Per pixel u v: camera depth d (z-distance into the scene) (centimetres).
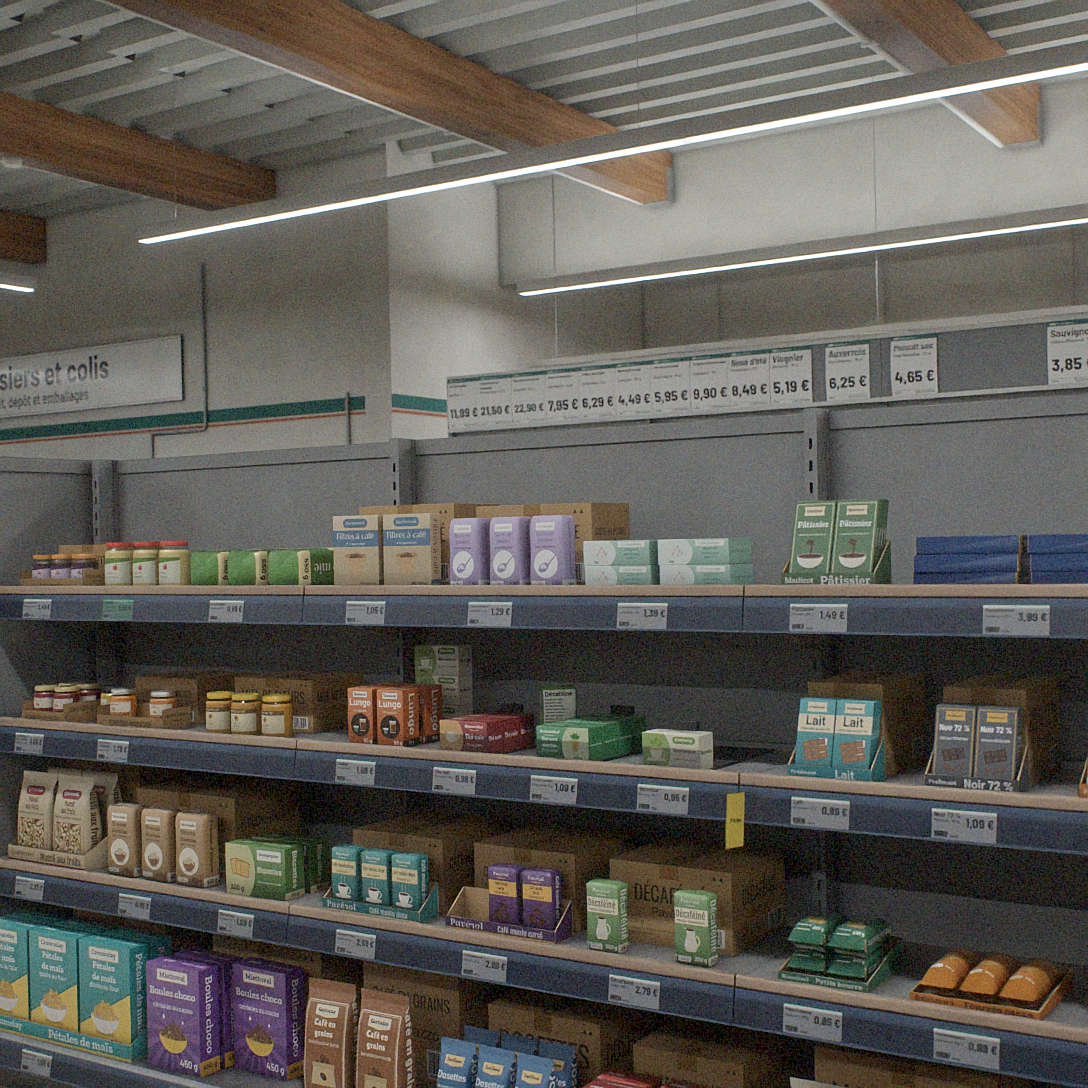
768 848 332.9
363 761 348.4
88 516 462.3
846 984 284.2
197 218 690.0
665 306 1093.5
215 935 397.5
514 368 956.3
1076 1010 270.8
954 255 975.1
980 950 318.7
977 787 273.5
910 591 279.9
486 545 344.5
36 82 717.1
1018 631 267.7
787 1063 332.1
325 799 420.5
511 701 384.8
